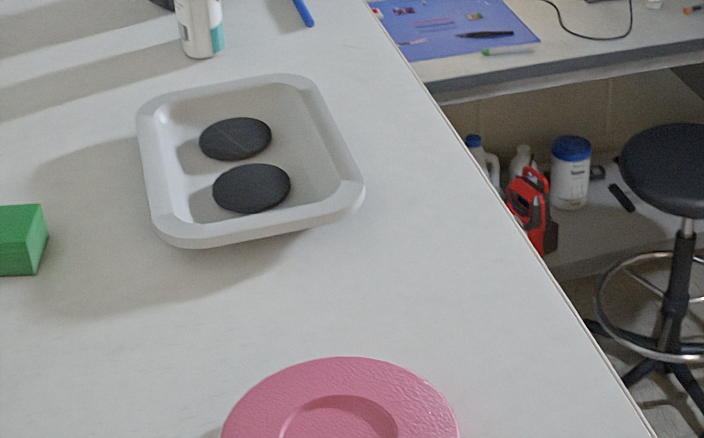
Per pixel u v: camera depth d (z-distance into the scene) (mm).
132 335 309
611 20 2161
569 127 3065
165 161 368
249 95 407
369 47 454
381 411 268
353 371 278
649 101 3088
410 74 432
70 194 374
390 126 399
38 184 381
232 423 265
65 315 318
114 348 305
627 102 3069
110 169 386
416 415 264
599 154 3071
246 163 378
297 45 460
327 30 471
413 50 2081
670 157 2197
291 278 327
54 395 289
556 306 309
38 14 513
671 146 2232
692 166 2166
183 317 315
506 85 2071
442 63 2035
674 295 2374
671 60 2138
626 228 2768
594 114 3063
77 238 351
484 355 294
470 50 2068
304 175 369
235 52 459
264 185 358
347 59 446
